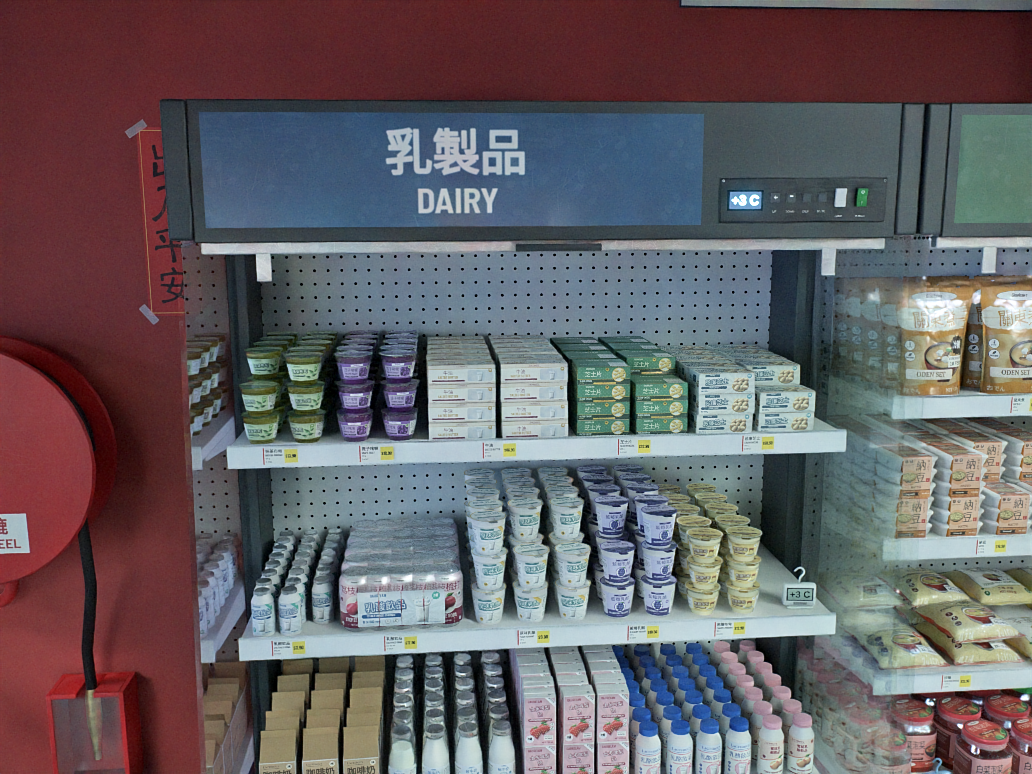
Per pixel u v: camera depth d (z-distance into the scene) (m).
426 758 1.930
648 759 1.967
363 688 2.085
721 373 1.832
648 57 2.276
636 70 2.279
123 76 2.179
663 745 2.039
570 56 2.259
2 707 2.418
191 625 2.424
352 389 1.777
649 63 2.278
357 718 2.002
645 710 2.041
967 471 1.915
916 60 2.334
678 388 1.831
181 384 2.314
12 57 2.151
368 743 1.924
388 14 2.206
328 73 2.218
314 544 2.137
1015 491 1.959
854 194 1.630
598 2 2.243
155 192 2.229
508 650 2.322
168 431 2.332
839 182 1.624
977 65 2.349
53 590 2.376
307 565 2.035
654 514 1.884
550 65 2.259
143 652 2.425
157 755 2.478
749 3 2.262
